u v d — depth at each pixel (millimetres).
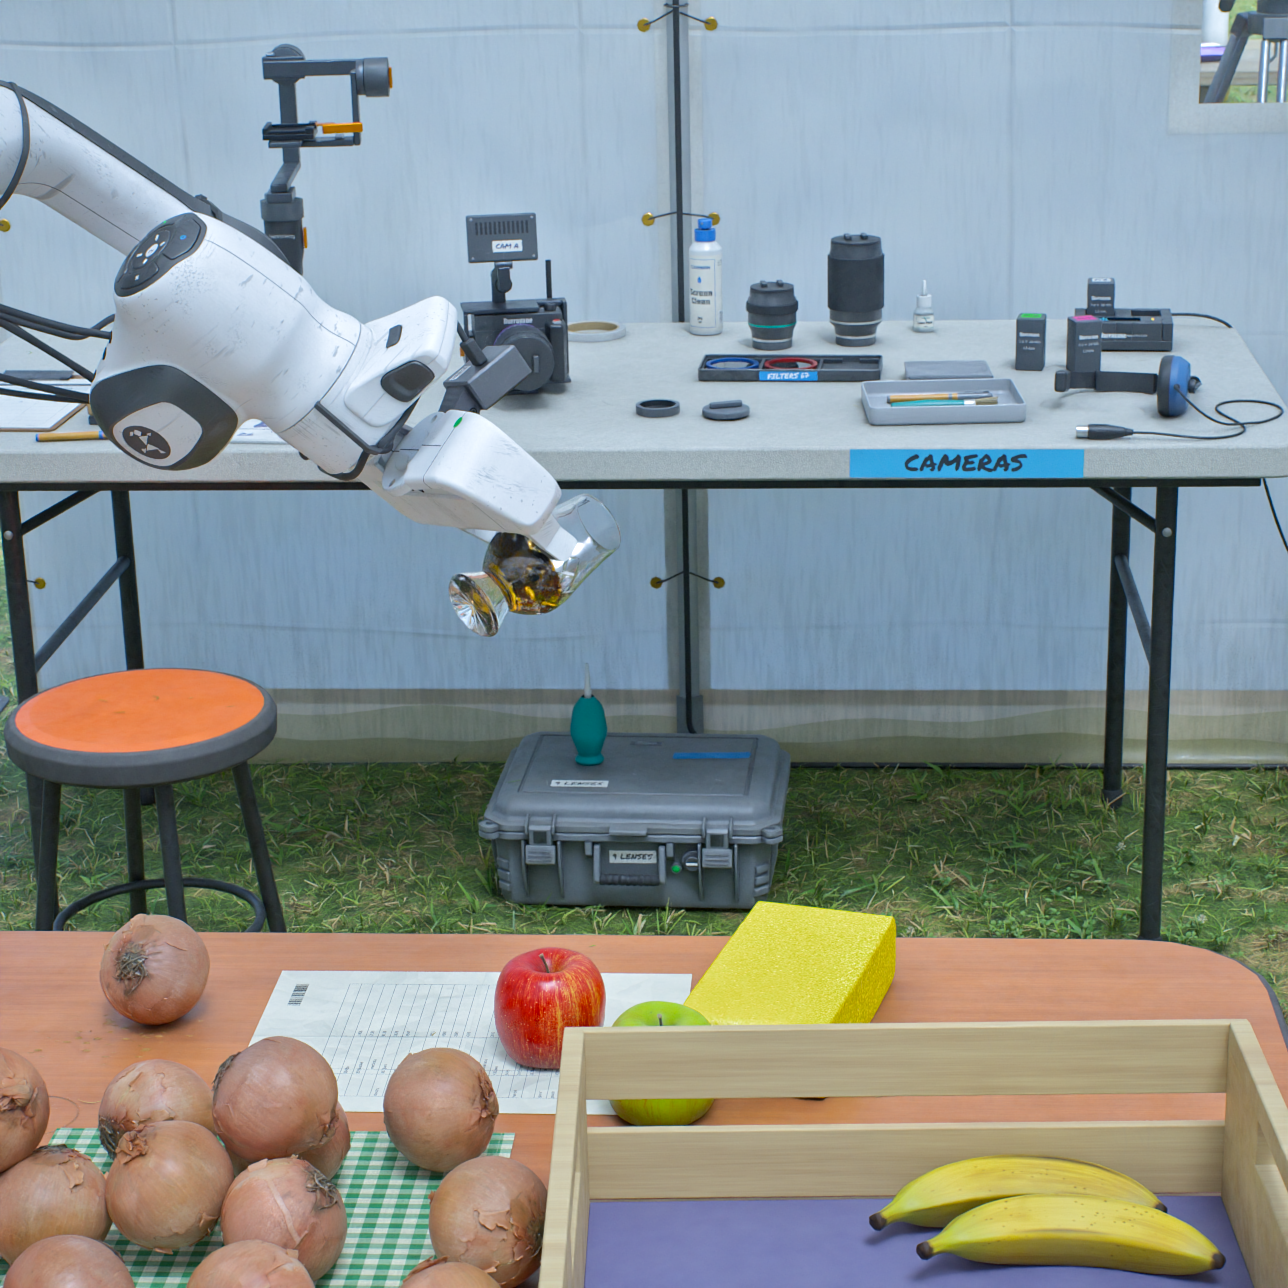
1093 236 4125
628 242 4175
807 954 1860
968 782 4311
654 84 4096
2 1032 1891
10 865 4077
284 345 1660
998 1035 1595
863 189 4125
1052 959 1964
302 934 2034
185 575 4396
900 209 4129
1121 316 3878
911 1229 1595
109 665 4454
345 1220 1566
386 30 4096
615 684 4407
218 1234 1626
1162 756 3587
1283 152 4067
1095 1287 1532
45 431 3540
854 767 4375
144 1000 1860
